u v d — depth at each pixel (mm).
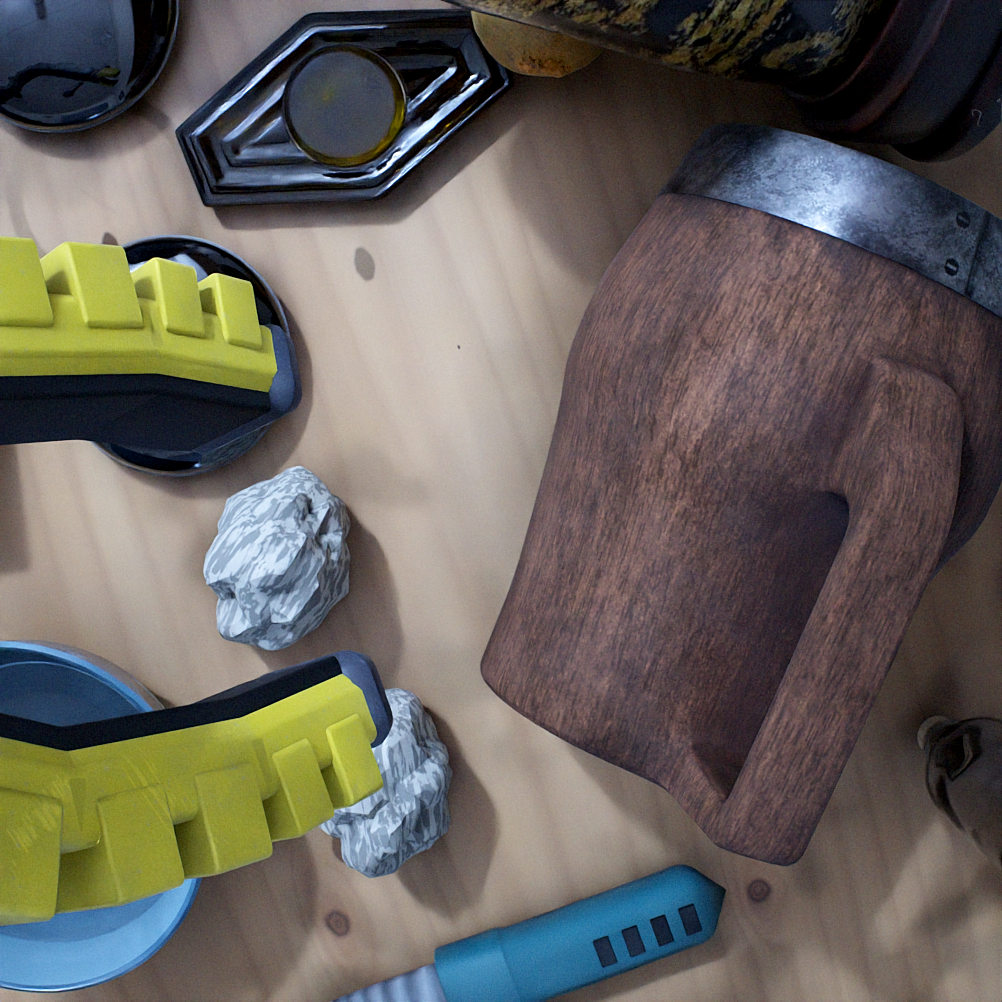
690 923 421
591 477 321
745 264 294
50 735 122
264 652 417
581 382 329
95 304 142
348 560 388
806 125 403
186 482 406
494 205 399
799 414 286
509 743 428
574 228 402
